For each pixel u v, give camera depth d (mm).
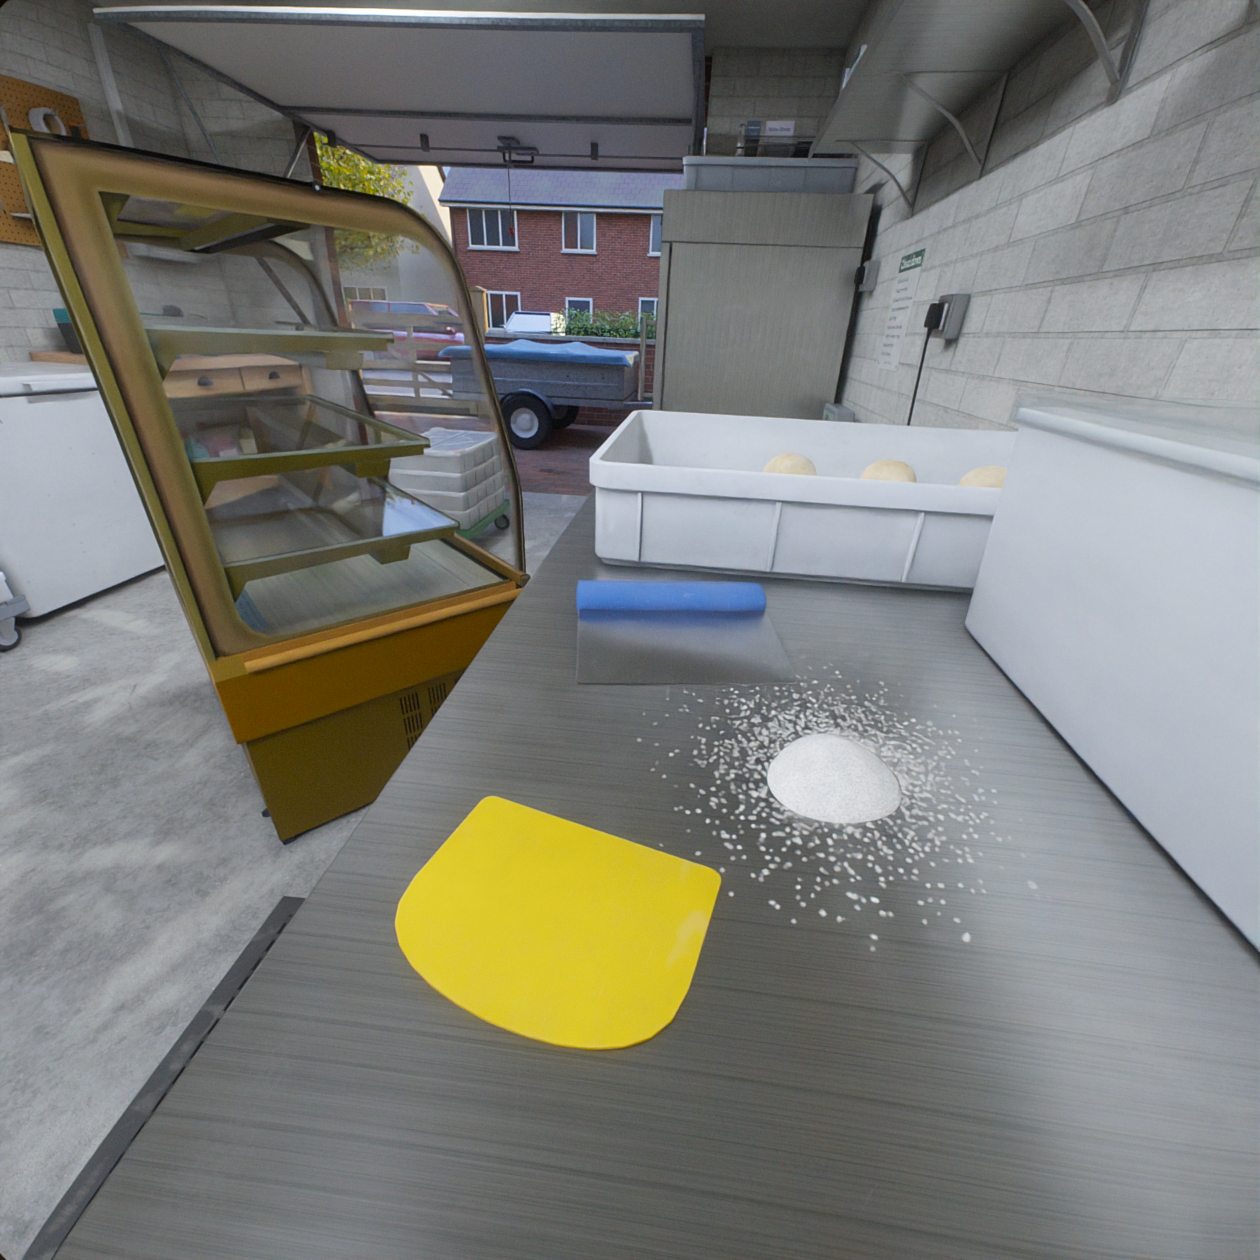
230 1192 155
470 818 269
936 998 207
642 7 2579
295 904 1208
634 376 6241
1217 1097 185
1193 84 716
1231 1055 196
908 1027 198
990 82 1231
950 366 1310
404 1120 169
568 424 6814
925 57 1132
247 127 3258
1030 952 224
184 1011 1025
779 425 845
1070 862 264
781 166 1978
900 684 395
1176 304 706
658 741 329
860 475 866
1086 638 329
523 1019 192
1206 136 690
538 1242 148
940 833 276
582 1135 167
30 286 2619
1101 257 846
